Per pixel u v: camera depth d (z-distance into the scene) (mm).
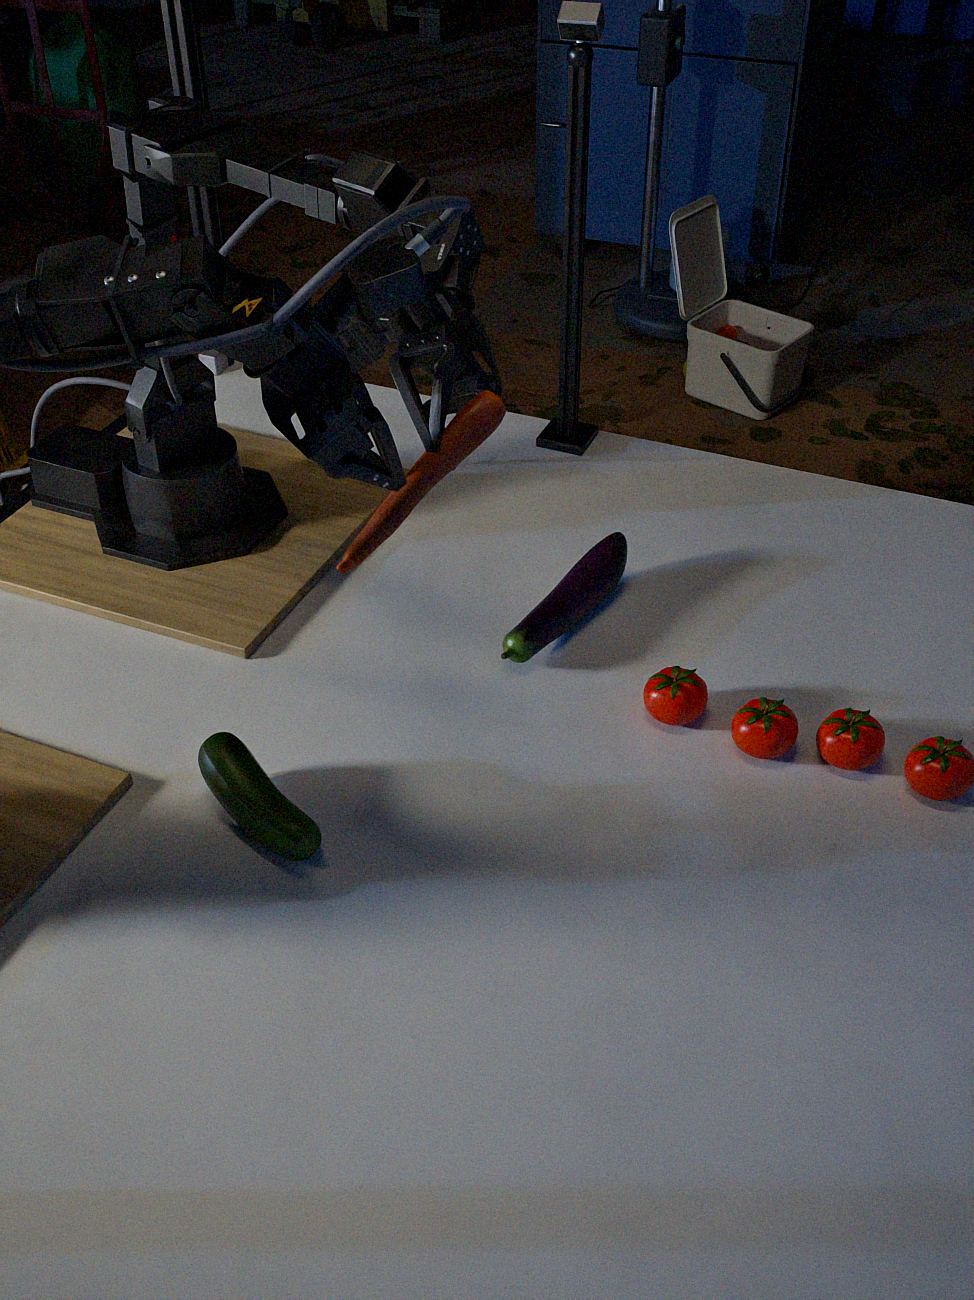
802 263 3969
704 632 1367
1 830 1142
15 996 1024
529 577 1445
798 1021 999
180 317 824
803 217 4251
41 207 4313
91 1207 891
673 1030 994
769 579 1438
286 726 1261
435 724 1262
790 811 1169
